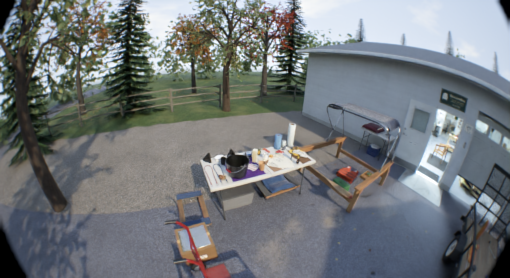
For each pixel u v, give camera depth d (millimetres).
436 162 3809
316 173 3196
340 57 5586
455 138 4092
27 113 773
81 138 4107
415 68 3119
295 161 2729
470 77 1374
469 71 1678
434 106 2778
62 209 1398
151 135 4974
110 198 2219
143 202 2382
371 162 4077
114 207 2067
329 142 3831
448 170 2387
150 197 2535
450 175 2306
